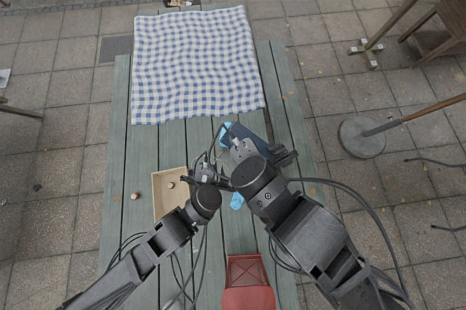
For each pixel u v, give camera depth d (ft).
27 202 4.487
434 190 4.664
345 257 0.533
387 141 5.038
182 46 2.922
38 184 4.575
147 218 2.155
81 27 6.185
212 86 2.703
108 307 0.780
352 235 4.322
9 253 4.151
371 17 6.422
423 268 4.125
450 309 3.902
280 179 0.641
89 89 5.461
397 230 4.361
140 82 2.686
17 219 4.368
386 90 5.529
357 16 6.430
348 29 6.245
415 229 4.371
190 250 2.060
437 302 3.933
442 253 4.220
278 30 6.209
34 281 3.998
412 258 4.186
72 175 4.694
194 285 1.966
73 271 4.058
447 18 4.697
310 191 3.201
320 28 6.251
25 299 3.896
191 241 2.124
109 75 5.614
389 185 4.678
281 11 6.476
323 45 6.029
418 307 3.904
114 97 3.744
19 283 3.984
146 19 3.084
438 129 5.157
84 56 5.826
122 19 6.305
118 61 4.014
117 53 5.879
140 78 2.704
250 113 2.577
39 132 5.048
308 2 6.619
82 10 6.420
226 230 2.123
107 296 0.791
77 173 4.710
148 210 2.182
